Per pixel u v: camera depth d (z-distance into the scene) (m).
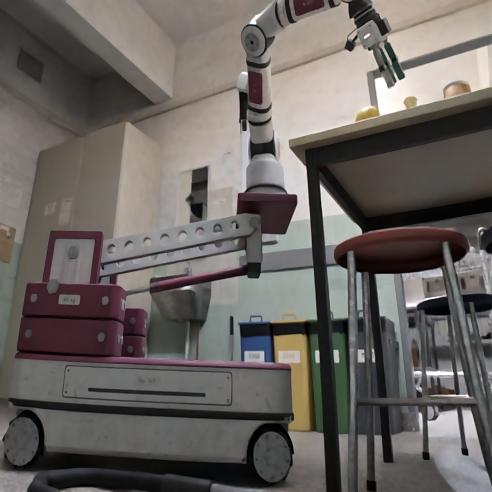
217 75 4.493
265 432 1.114
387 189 1.510
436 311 1.806
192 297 3.451
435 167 1.354
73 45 5.089
